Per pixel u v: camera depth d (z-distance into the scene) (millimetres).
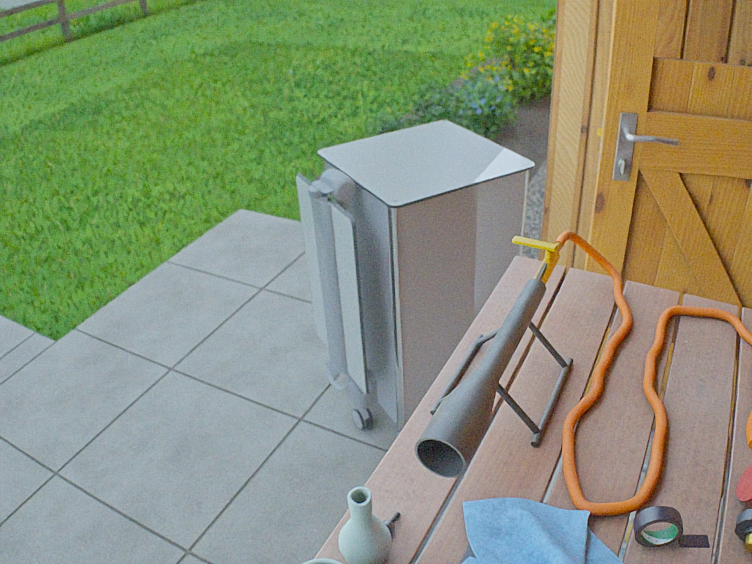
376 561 631
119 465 1986
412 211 1566
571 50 1681
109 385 2317
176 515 1819
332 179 1619
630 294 1054
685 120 1437
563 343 957
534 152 4025
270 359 2417
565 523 683
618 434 796
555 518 693
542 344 958
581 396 861
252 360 2416
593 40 1637
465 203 1642
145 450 2041
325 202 1619
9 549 1696
